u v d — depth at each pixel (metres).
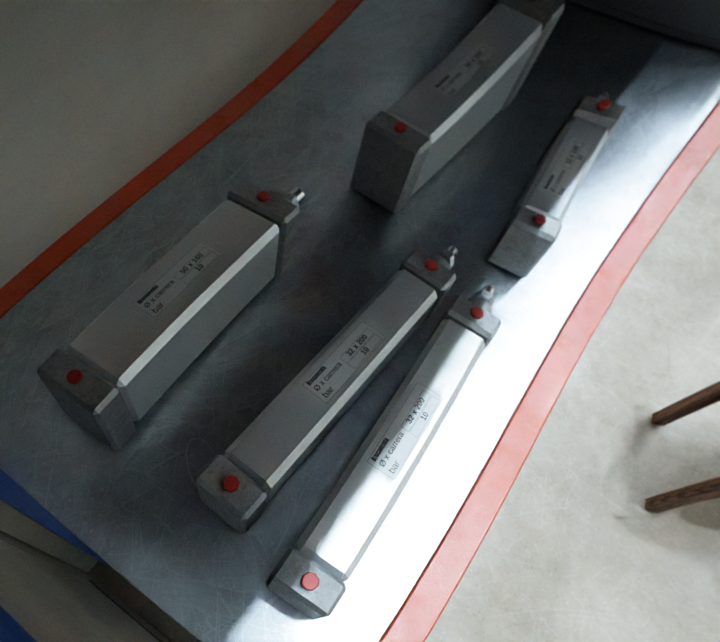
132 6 0.443
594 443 1.562
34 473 0.335
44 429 0.346
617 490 1.509
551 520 1.470
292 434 0.300
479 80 0.392
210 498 0.300
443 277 0.342
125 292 0.310
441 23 0.514
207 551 0.321
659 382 1.647
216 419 0.351
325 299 0.388
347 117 0.467
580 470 1.528
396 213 0.424
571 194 0.378
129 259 0.398
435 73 0.394
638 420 1.595
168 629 1.346
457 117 0.384
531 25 0.412
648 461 1.545
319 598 0.268
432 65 0.494
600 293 0.401
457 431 0.353
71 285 0.388
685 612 1.386
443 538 0.328
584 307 0.396
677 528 1.471
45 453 0.340
